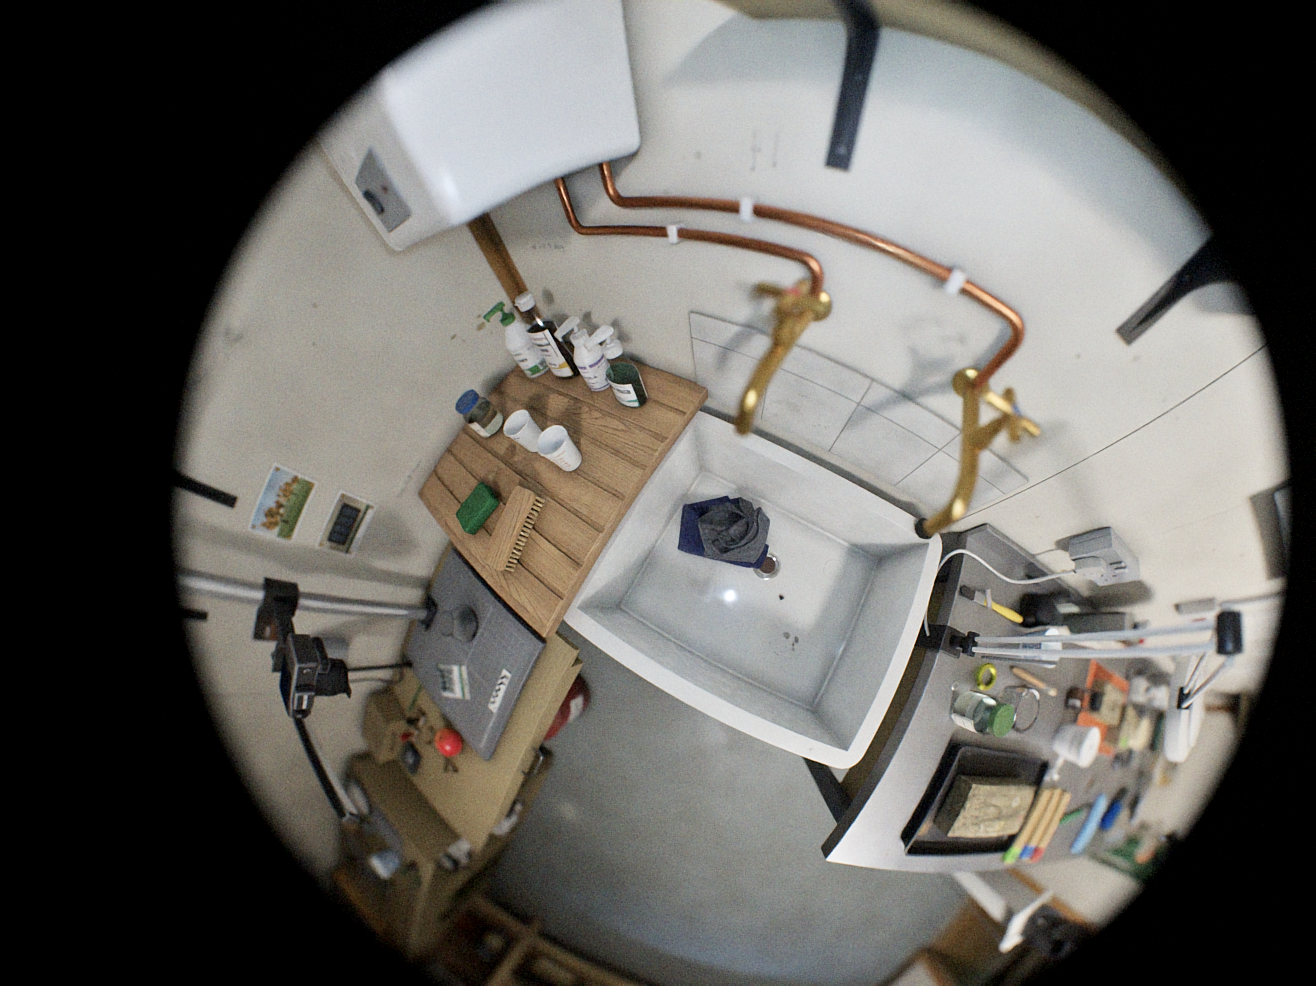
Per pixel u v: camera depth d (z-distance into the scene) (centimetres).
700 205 20.2
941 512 21.9
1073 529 28.2
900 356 28.1
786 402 45.8
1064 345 14.1
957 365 24.4
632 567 58.6
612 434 48.7
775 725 36.2
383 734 30.9
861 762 46.7
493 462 46.9
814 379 38.2
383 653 40.7
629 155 16.8
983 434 19.3
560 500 44.7
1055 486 26.2
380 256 16.0
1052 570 38.3
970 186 9.4
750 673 57.1
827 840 29.9
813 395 41.1
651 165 17.8
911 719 35.6
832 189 15.5
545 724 51.1
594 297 42.1
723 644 59.3
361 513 31.9
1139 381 9.6
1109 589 28.8
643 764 99.8
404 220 7.9
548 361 48.4
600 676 114.0
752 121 11.6
